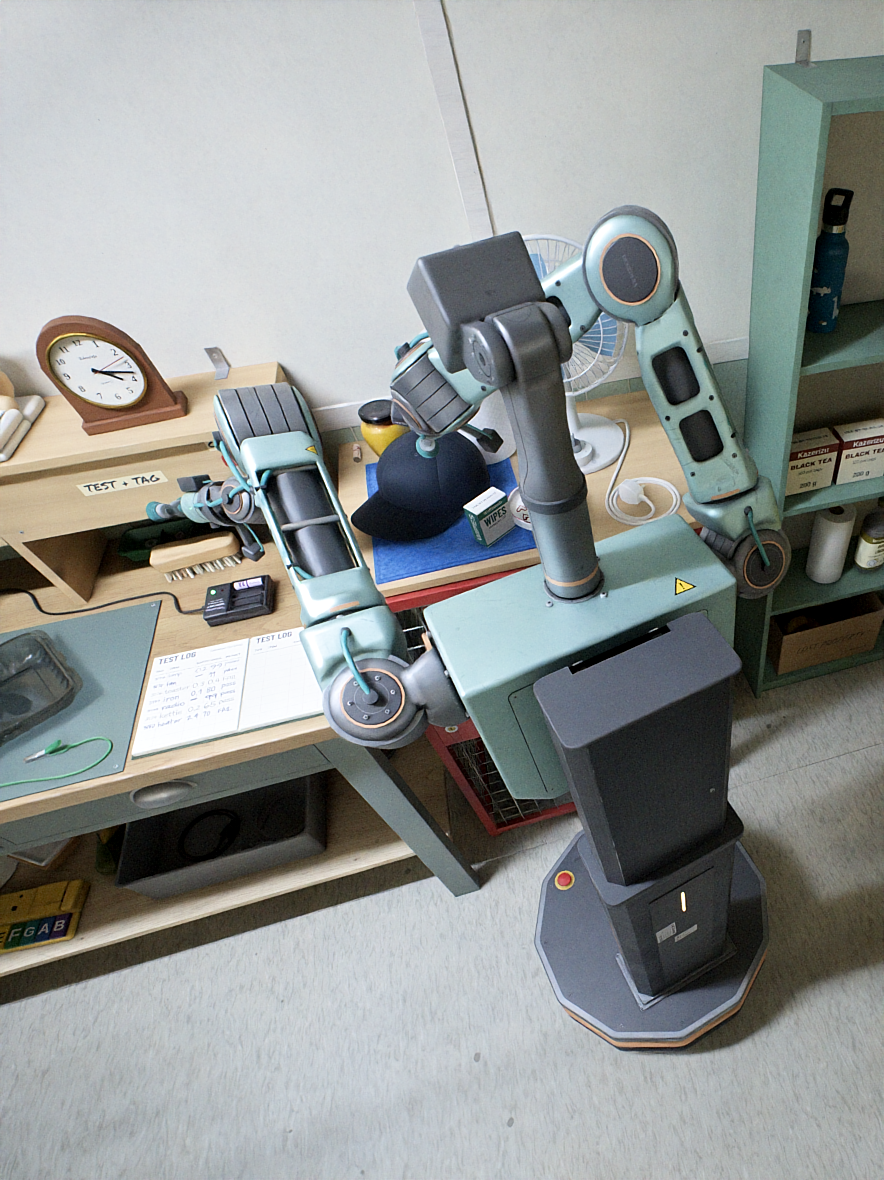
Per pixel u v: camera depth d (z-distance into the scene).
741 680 2.279
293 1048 1.615
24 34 0.853
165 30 0.886
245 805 1.736
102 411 1.070
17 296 1.046
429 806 1.736
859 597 2.251
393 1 0.930
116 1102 1.550
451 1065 1.592
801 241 1.143
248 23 0.904
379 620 0.715
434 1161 1.480
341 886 1.854
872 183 1.305
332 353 1.247
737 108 1.151
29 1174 1.470
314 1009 1.667
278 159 1.018
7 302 1.048
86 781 1.040
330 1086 1.567
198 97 0.943
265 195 1.046
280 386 0.754
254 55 0.929
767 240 1.267
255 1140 1.505
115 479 1.113
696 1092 1.556
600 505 1.255
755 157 1.217
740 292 1.400
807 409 1.671
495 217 1.163
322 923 1.794
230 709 1.108
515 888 1.849
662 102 1.112
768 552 0.844
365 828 1.700
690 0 1.026
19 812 1.030
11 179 0.947
